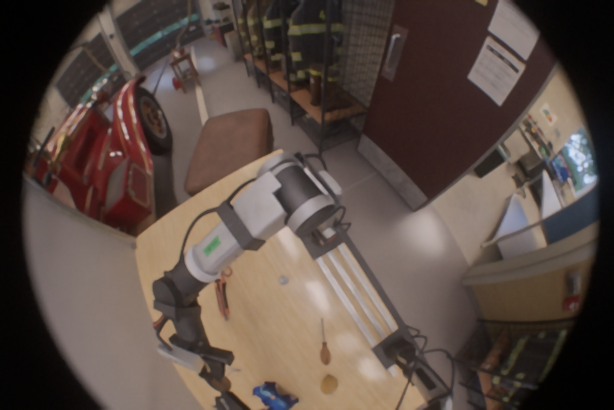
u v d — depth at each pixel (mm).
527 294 483
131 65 3723
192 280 188
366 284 553
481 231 1416
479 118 554
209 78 2623
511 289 651
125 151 981
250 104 2113
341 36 971
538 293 375
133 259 553
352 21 863
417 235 1426
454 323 1077
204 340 216
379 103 1120
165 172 1711
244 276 581
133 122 949
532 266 471
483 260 1289
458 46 386
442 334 1052
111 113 3007
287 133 1864
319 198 192
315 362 463
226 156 1093
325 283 576
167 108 2315
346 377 433
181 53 1733
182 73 2334
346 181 1627
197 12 3706
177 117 2142
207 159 1089
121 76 3688
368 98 1361
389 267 1329
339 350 480
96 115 708
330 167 1686
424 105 822
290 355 473
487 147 598
